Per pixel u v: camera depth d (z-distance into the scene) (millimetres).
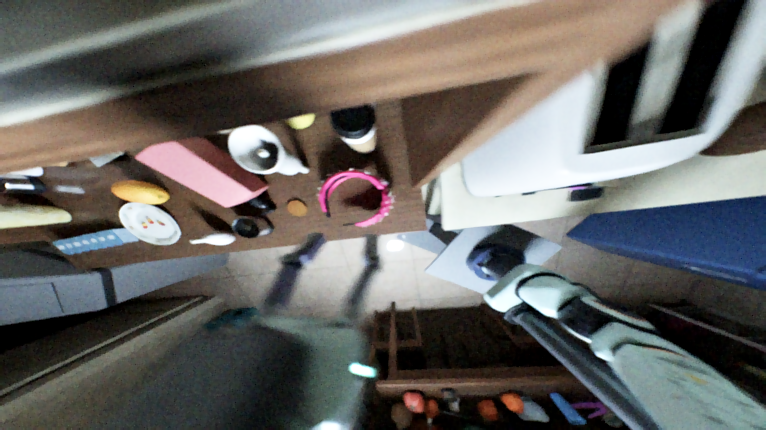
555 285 291
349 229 376
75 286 694
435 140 130
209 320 1471
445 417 866
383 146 304
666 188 315
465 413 838
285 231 386
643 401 141
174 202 369
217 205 368
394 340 1064
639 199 325
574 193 184
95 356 942
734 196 315
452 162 129
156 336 1149
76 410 852
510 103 53
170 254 430
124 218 380
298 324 56
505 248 454
